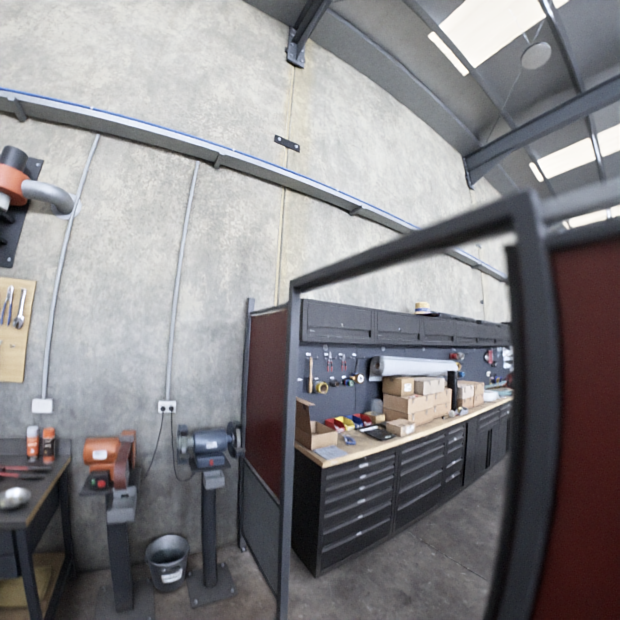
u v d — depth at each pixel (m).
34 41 1.253
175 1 1.885
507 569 0.403
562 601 0.276
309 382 2.146
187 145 1.752
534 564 0.324
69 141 1.424
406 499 1.938
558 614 0.272
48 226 1.347
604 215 6.248
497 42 2.618
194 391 1.746
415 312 2.851
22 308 1.209
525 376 0.471
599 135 3.643
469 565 1.418
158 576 1.183
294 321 1.304
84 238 1.464
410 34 2.742
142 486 1.472
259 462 1.524
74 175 1.442
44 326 1.299
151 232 1.700
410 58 3.092
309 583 1.374
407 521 1.927
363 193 2.909
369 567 1.509
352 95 3.091
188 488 1.623
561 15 2.008
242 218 2.083
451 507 2.171
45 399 1.243
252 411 1.711
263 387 1.580
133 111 1.668
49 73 1.331
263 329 1.680
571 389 0.361
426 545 1.689
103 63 1.543
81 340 1.408
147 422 1.556
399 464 1.921
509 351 4.872
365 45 2.868
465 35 2.651
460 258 3.908
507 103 3.533
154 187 1.731
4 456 1.051
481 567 1.379
